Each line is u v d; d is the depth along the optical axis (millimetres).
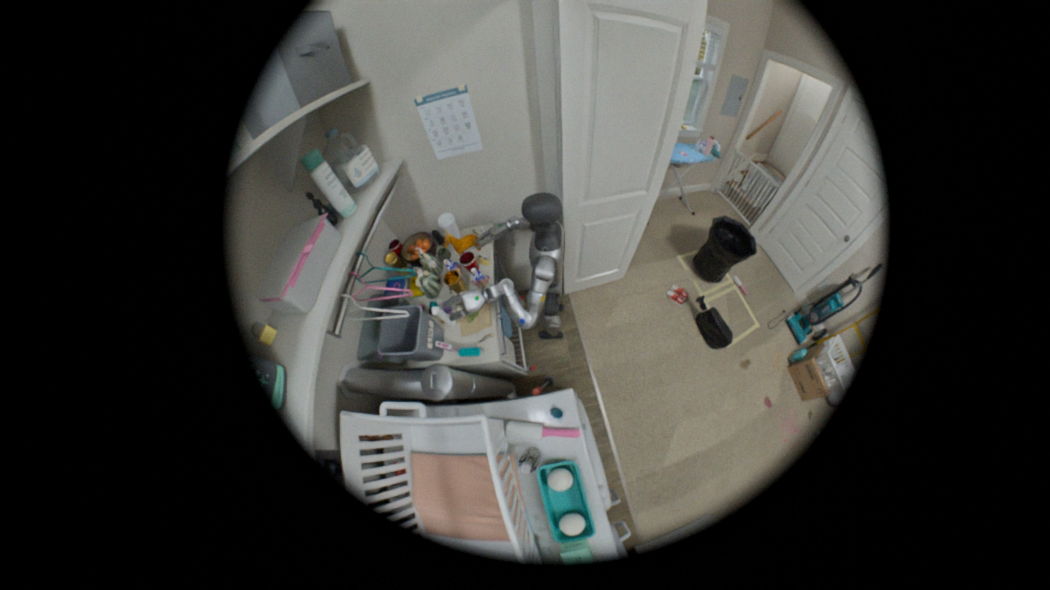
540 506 309
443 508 253
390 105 596
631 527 532
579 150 815
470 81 633
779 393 942
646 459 890
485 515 260
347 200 487
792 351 1143
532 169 981
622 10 452
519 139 854
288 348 217
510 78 661
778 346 1222
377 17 357
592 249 1380
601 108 703
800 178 1347
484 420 316
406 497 251
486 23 498
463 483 332
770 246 1868
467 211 1073
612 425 1091
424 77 571
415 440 415
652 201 1171
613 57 568
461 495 301
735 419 934
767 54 1214
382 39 420
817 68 758
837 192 958
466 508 268
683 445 908
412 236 1027
